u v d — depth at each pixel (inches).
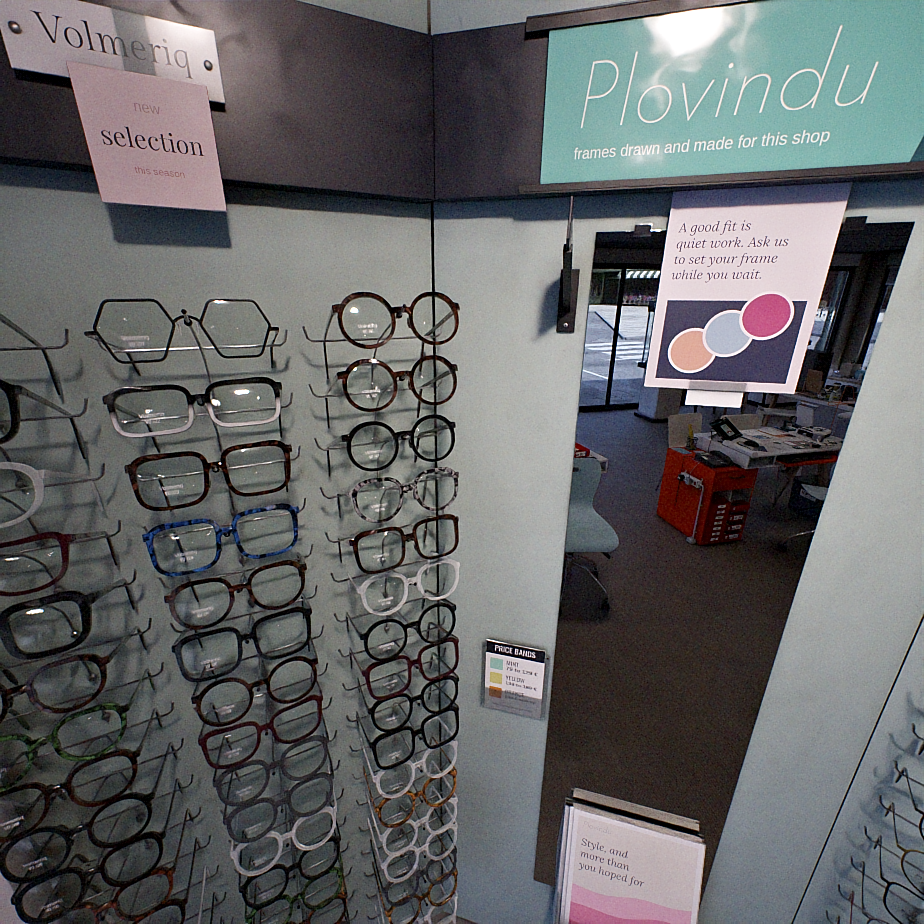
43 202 16.14
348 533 25.38
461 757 34.24
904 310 18.56
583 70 17.49
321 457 23.33
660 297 20.29
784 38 15.82
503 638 29.45
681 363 20.98
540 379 23.22
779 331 19.58
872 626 23.14
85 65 14.16
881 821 25.91
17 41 13.75
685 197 18.83
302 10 16.60
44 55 14.06
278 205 19.11
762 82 16.33
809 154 16.65
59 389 17.56
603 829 31.26
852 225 17.90
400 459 25.32
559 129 18.31
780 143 16.75
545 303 21.94
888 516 21.25
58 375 17.80
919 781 24.20
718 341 20.30
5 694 15.79
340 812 32.04
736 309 19.71
